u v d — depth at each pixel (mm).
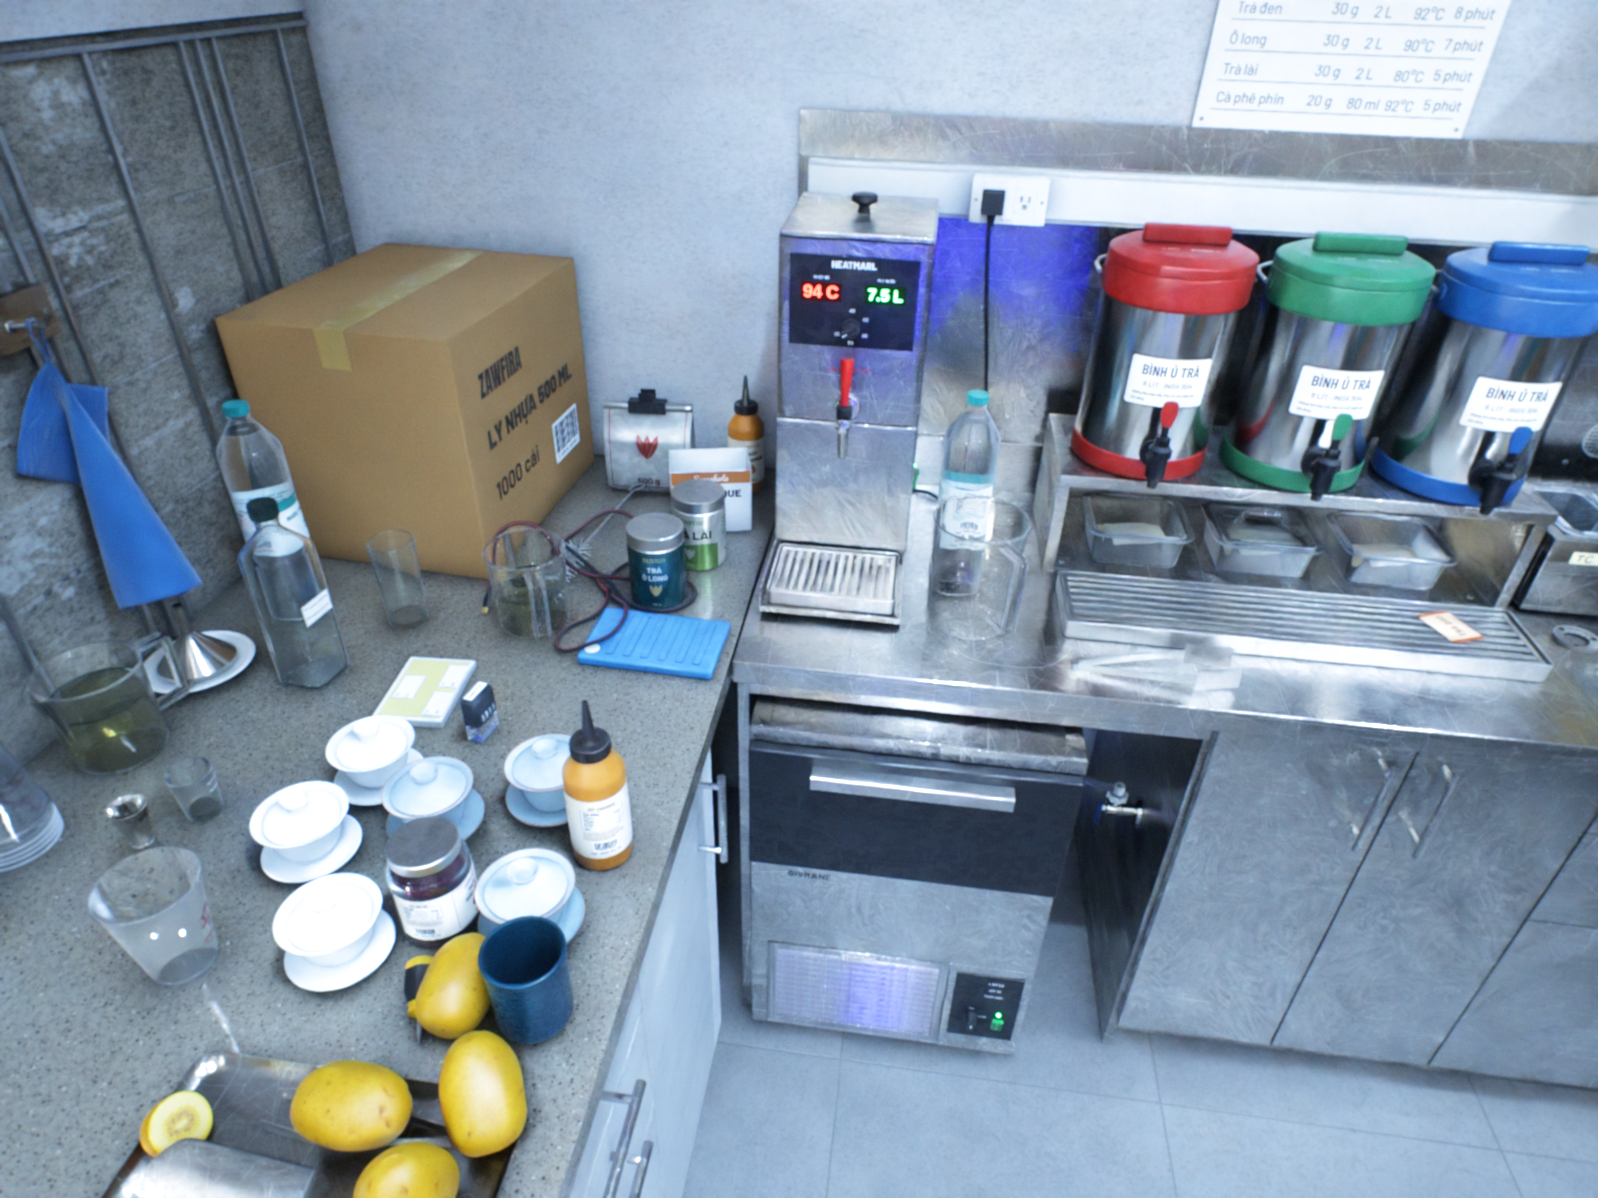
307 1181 800
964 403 1839
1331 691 1416
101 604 1327
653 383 1906
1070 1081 1865
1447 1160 1758
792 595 1516
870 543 1624
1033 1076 1871
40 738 1251
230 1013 958
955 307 1742
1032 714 1475
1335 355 1396
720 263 1760
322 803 1086
